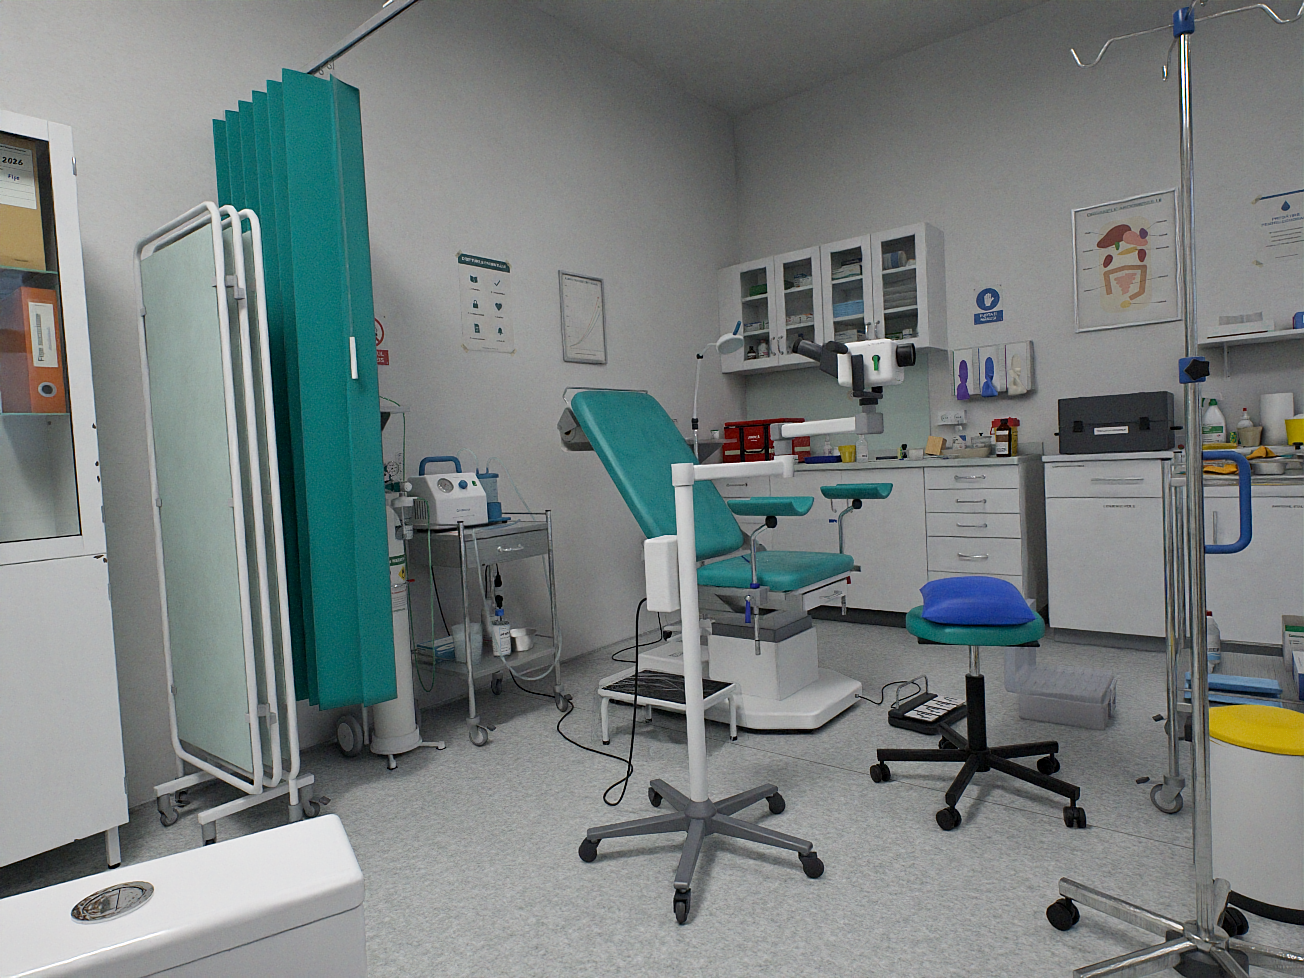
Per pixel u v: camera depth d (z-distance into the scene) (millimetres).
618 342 4198
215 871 580
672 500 3158
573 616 3896
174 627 2339
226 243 2065
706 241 4873
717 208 4977
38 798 1886
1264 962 1318
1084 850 1873
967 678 2195
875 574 4175
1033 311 4084
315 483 2277
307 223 2260
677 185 4642
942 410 4412
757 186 5057
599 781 2420
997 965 1485
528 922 1704
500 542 2885
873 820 2077
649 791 2222
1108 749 2453
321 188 2282
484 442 3472
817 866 1801
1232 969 1279
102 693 1992
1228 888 1528
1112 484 3494
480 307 3464
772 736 2716
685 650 1926
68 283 1949
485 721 3035
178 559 2285
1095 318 3904
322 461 2288
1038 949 1524
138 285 2333
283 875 569
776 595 2617
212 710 2203
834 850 1935
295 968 547
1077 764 2356
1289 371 3453
